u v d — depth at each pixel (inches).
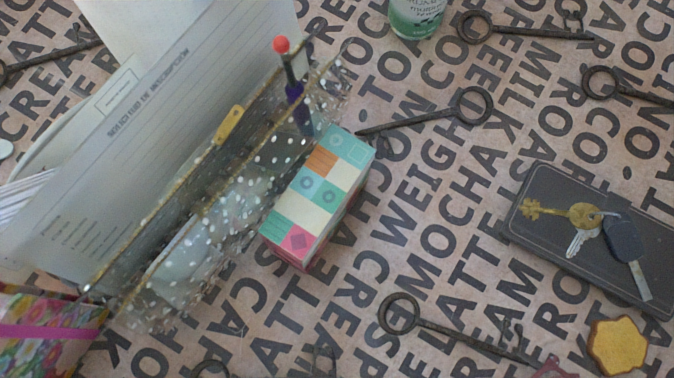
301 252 18.31
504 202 22.73
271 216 18.59
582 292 21.88
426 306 21.73
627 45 24.41
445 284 21.93
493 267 22.10
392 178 22.94
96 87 23.83
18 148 23.17
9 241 15.39
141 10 18.67
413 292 21.85
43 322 17.18
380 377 21.10
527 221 21.93
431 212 22.61
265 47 20.28
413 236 22.38
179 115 18.42
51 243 16.86
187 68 17.37
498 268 22.09
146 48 20.79
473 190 22.84
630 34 24.52
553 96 23.83
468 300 21.79
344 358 21.25
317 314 21.64
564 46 24.39
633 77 24.06
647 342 21.07
